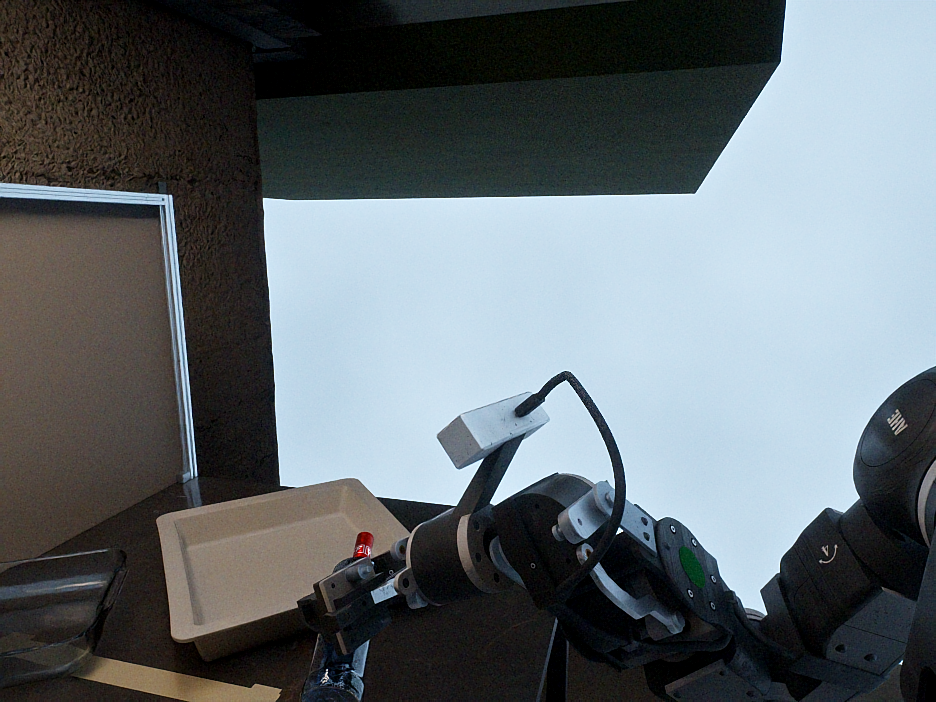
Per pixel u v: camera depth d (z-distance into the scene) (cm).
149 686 70.3
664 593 39.8
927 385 35.8
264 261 199.5
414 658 74.7
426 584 41.0
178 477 126.1
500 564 39.9
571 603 41.4
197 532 99.3
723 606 39.6
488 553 41.6
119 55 145.4
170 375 123.6
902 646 38.9
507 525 37.9
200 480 127.5
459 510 41.0
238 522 102.2
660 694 41.2
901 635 38.3
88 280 104.5
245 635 74.8
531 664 73.6
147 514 112.5
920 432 33.7
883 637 38.5
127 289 112.4
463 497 40.6
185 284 169.4
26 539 96.2
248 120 190.1
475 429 36.1
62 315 100.2
